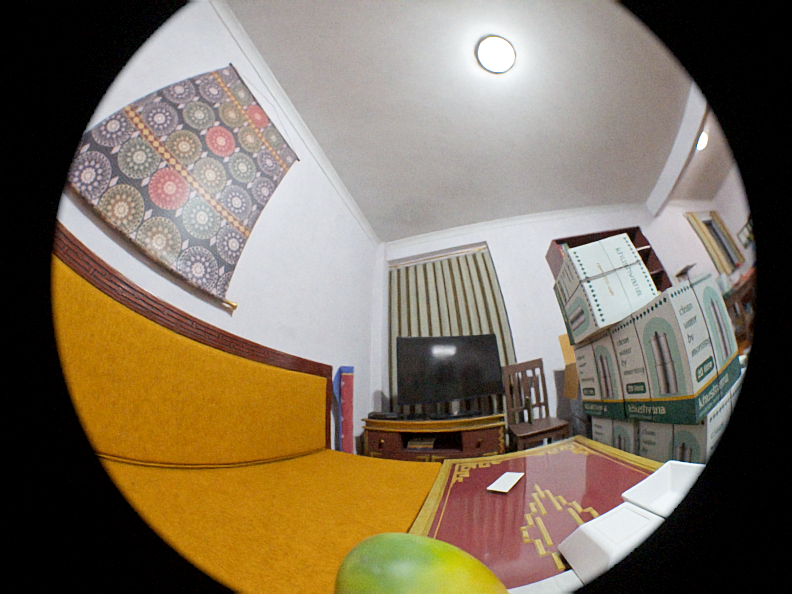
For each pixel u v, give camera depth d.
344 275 1.843
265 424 0.628
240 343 0.666
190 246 0.527
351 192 2.023
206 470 0.277
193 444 0.293
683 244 1.115
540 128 1.281
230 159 0.712
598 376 0.451
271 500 0.288
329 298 1.553
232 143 0.703
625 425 0.277
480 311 2.049
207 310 0.602
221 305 0.677
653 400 0.185
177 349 0.378
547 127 1.252
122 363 0.165
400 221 2.439
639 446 0.193
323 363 1.186
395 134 1.484
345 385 1.280
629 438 0.238
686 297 0.152
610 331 0.415
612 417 0.330
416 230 2.584
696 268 0.885
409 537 0.064
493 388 1.401
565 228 2.081
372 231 2.553
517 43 0.654
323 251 1.575
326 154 1.596
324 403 1.056
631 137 0.951
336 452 0.898
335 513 0.311
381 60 0.900
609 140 1.119
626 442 0.244
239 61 0.544
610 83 0.602
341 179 1.866
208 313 0.604
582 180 1.674
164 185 0.375
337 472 0.616
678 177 0.802
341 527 0.250
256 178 0.913
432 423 1.155
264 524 0.175
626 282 0.386
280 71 0.821
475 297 2.122
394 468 0.715
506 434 1.361
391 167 1.787
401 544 0.055
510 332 1.854
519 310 1.863
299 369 0.974
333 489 0.458
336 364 1.447
